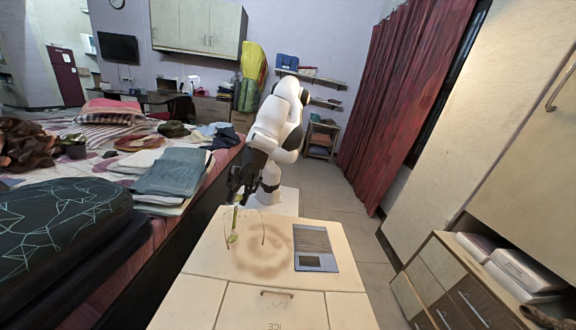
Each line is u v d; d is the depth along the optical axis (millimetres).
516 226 547
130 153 979
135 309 468
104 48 2337
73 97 3140
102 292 370
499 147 643
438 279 708
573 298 516
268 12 2308
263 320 332
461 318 577
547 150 495
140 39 2408
